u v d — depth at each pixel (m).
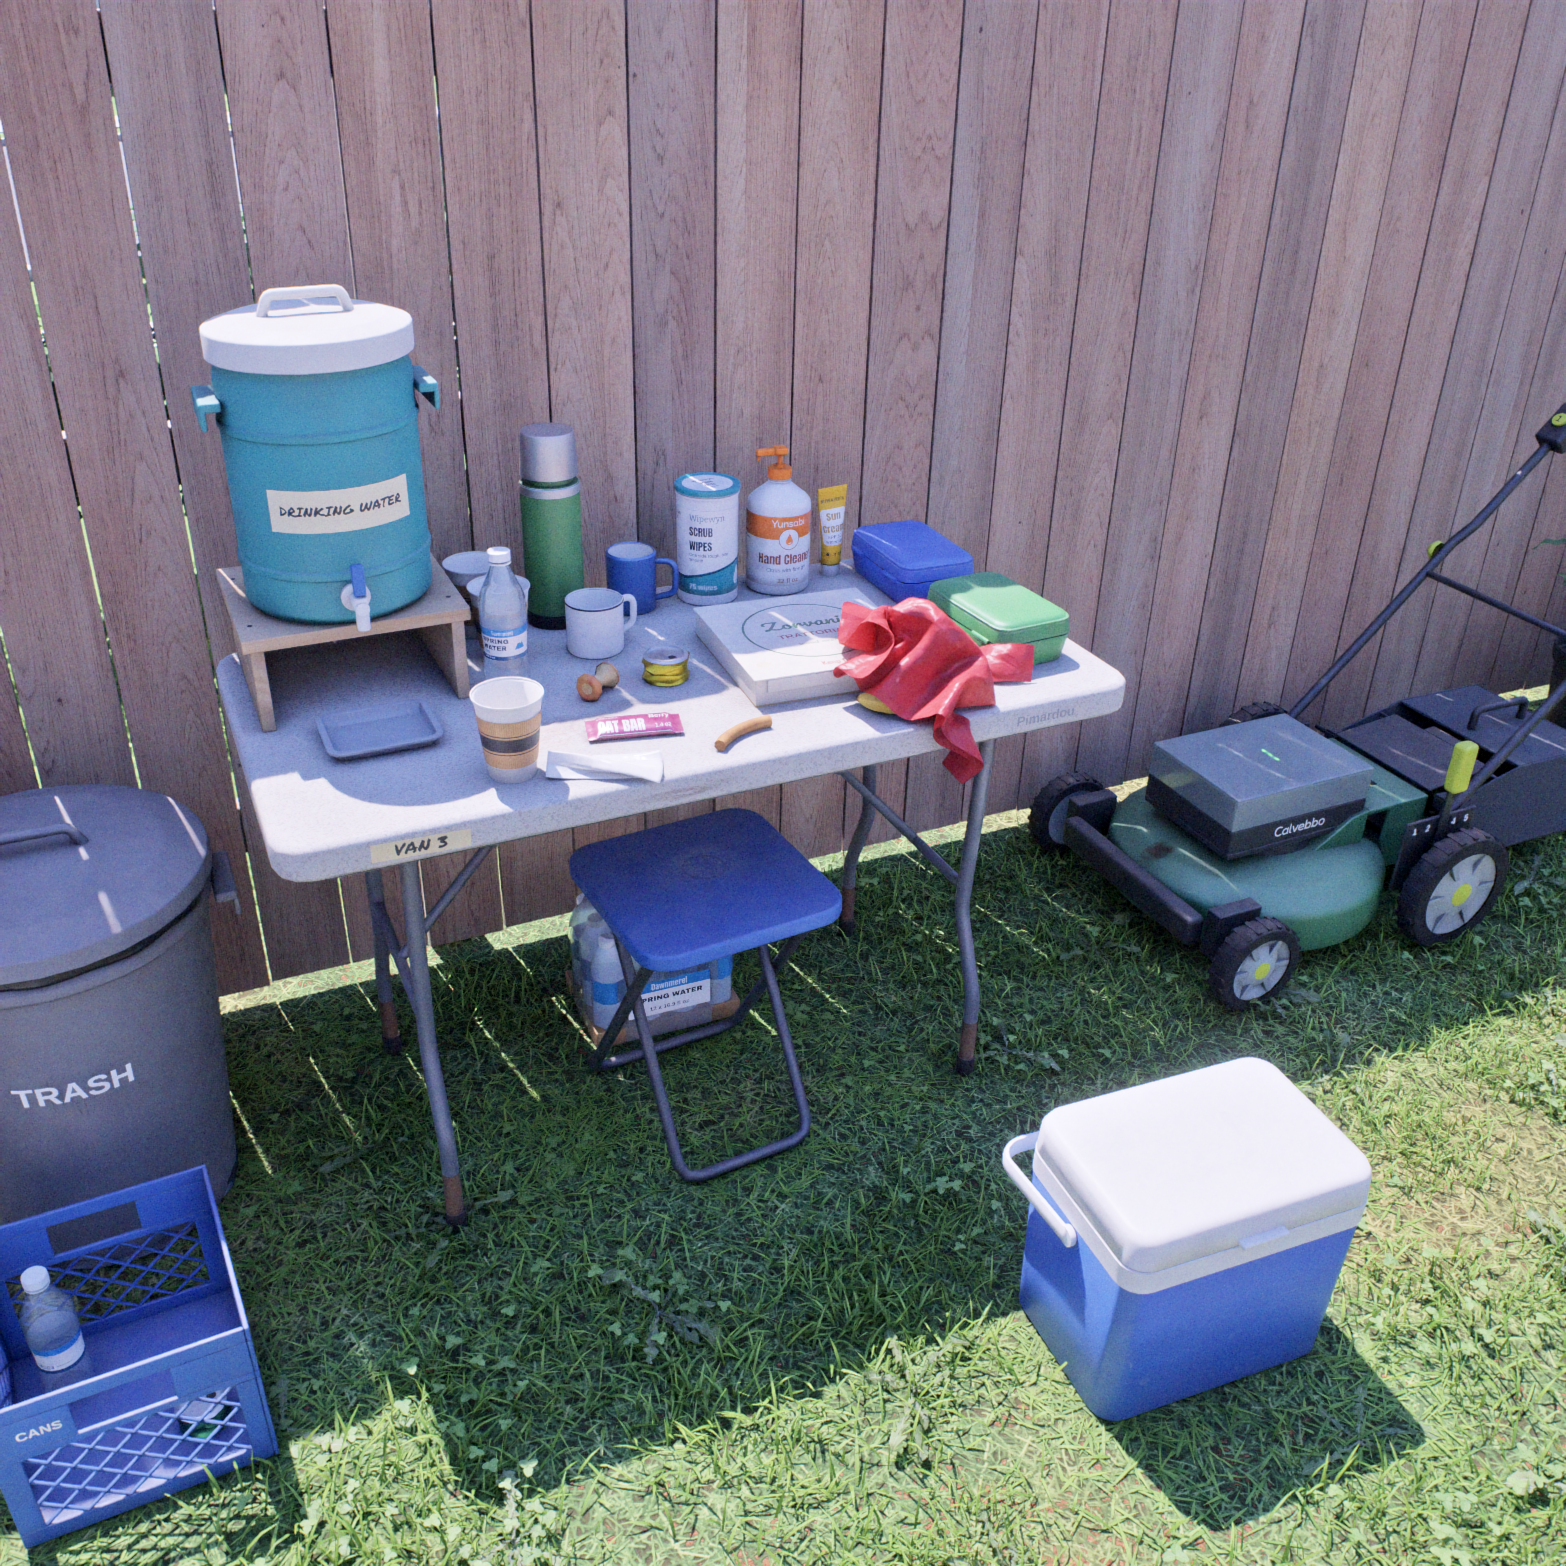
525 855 2.696
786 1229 2.141
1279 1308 1.879
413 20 1.984
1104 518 2.908
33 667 2.167
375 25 1.968
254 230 2.023
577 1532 1.734
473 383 2.254
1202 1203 1.759
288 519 1.817
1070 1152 1.835
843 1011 2.617
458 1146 2.301
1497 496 3.051
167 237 1.980
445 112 2.057
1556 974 2.751
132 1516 1.732
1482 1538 1.715
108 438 2.066
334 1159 2.240
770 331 2.421
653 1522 1.741
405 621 1.928
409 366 1.848
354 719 1.944
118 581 2.163
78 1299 2.018
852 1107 2.395
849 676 2.040
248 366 1.724
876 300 2.477
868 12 2.243
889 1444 1.849
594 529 2.452
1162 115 2.543
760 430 2.498
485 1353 1.924
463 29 2.017
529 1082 2.436
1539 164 2.963
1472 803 2.885
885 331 2.511
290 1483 1.781
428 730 1.924
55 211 1.909
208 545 2.195
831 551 2.425
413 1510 1.738
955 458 2.692
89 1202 1.857
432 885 2.640
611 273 2.264
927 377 2.588
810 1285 2.056
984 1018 2.609
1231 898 2.690
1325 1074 2.489
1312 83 2.642
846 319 2.470
